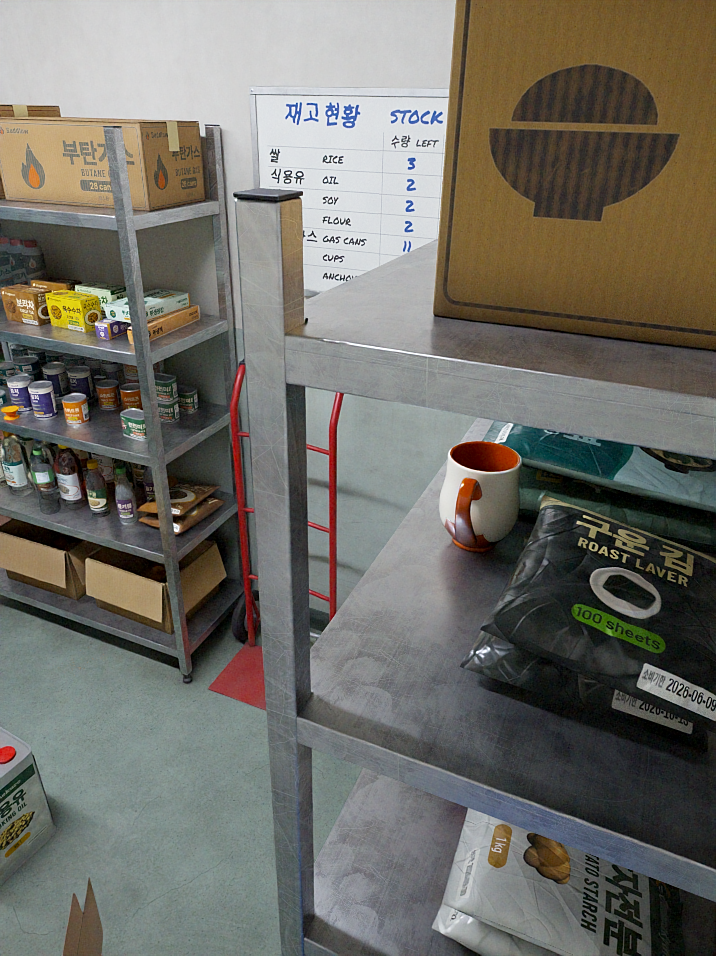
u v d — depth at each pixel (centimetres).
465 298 47.0
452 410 41.7
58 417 229.4
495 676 63.4
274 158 196.1
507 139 41.7
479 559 83.1
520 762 57.2
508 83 40.4
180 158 188.7
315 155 191.0
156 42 196.1
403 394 42.6
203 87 196.4
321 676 65.5
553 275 44.2
